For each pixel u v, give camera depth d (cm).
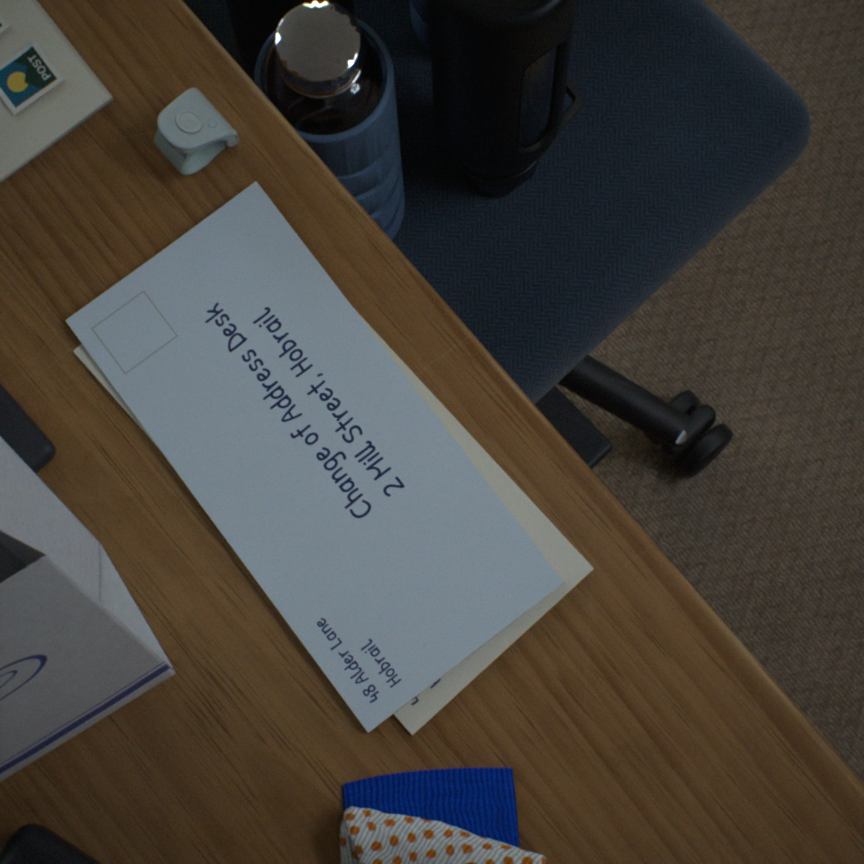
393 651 89.4
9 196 94.9
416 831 86.6
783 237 171.0
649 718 89.0
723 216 128.2
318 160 95.1
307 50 102.9
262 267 93.4
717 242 171.0
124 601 90.5
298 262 93.3
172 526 91.3
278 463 91.4
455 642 89.4
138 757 89.1
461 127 114.4
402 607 89.8
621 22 129.5
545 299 125.6
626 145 127.7
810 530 165.5
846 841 87.6
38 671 74.9
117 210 94.6
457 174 127.5
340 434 91.6
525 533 90.4
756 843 87.7
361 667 89.3
